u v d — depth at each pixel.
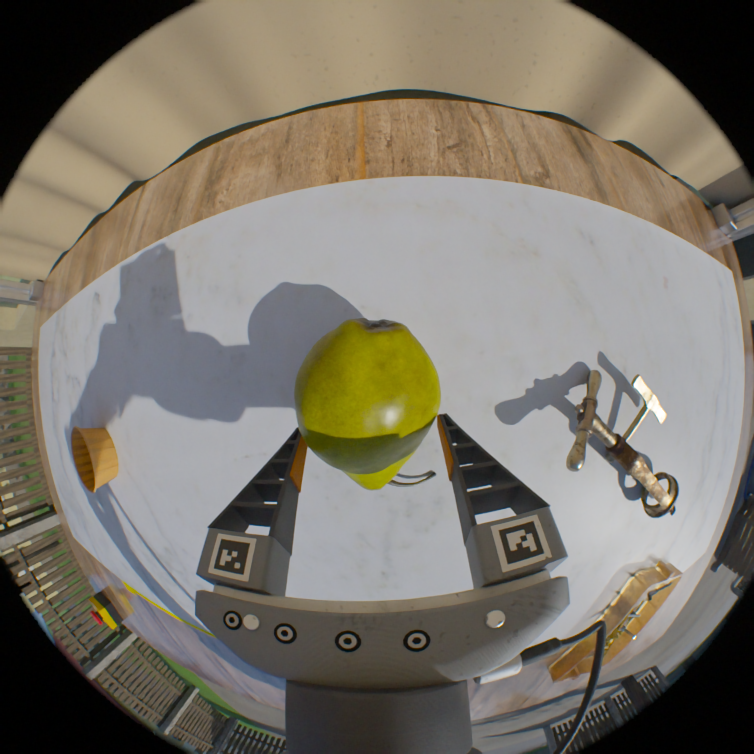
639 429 0.150
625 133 0.119
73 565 0.845
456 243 0.158
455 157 0.156
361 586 0.171
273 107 0.152
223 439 0.175
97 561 0.221
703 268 0.131
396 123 0.158
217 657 0.200
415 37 0.085
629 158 0.136
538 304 0.155
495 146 0.152
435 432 0.163
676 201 0.130
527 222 0.153
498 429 0.160
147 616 0.213
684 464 0.143
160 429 0.180
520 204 0.153
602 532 0.154
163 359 0.178
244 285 0.170
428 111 0.155
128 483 0.189
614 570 0.153
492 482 0.112
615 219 0.144
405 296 0.162
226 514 0.094
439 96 0.204
